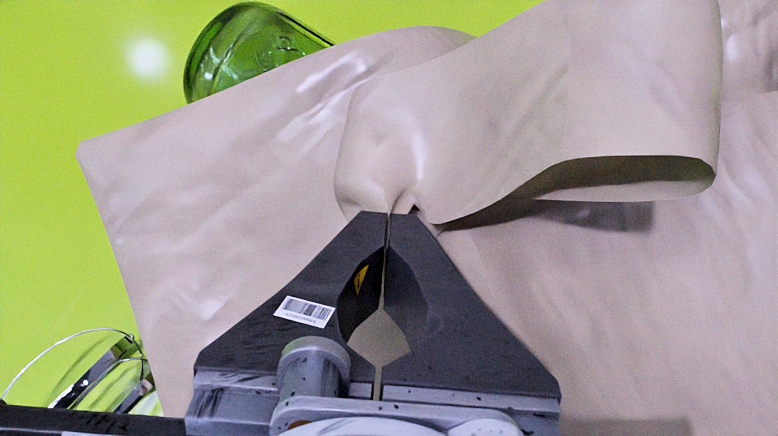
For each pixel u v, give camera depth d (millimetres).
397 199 217
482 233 224
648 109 155
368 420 114
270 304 164
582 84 165
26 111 344
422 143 218
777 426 220
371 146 219
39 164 333
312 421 123
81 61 351
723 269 235
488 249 220
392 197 212
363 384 143
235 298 258
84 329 302
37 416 138
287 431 117
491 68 199
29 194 328
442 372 148
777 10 253
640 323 227
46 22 362
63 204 324
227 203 253
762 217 238
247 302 258
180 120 254
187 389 257
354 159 219
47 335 303
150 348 258
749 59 250
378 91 224
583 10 176
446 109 214
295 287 171
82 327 302
